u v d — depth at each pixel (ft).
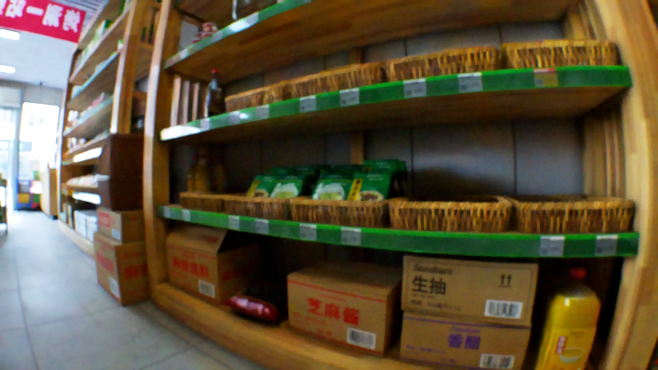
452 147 3.409
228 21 5.167
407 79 2.310
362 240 2.431
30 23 6.216
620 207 1.378
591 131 2.219
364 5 2.868
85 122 7.672
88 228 6.594
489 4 2.555
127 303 3.974
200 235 4.005
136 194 4.767
